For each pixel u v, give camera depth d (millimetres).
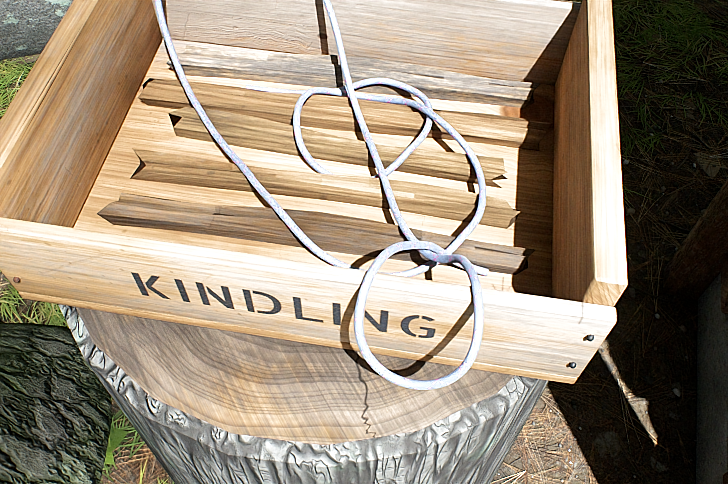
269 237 474
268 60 557
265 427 417
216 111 515
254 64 553
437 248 439
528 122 523
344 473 431
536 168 517
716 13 1374
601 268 358
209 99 534
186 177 498
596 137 407
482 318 361
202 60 556
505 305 369
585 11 475
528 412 532
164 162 500
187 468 506
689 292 1005
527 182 509
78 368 898
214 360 440
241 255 383
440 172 504
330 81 555
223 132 518
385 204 491
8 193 399
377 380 434
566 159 469
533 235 484
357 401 427
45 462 785
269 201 465
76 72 455
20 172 408
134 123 536
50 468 791
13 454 741
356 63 551
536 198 501
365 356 373
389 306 388
